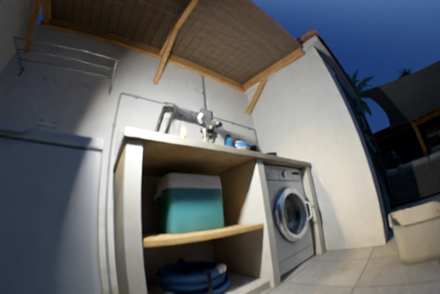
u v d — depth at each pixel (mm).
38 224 404
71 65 1165
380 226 1075
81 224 505
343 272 838
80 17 1176
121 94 1382
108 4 1141
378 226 1088
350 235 1262
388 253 830
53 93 1018
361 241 1172
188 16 1433
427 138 5480
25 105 849
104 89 1318
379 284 546
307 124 1795
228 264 1246
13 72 801
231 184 1361
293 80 1993
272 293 821
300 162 1544
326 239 1432
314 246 1408
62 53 1126
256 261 1044
